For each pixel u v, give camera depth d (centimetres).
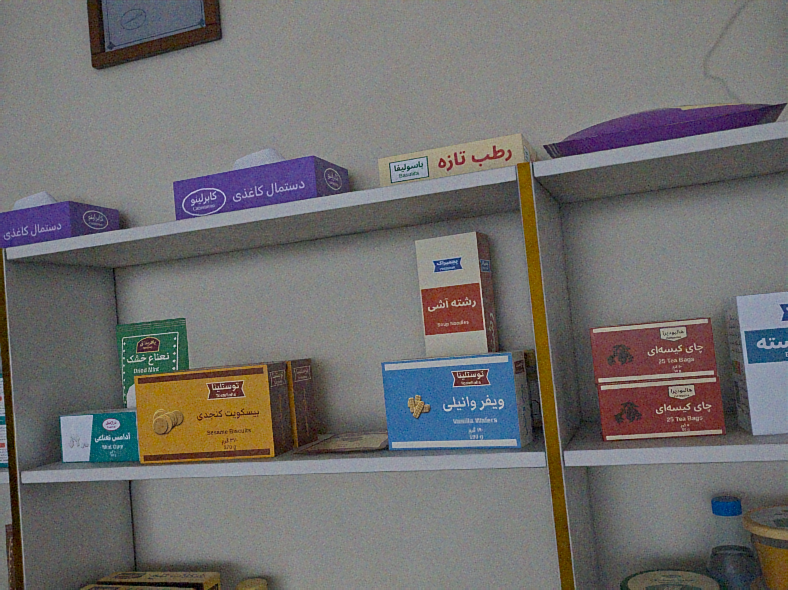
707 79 99.9
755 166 90.4
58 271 118.8
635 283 102.4
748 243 97.9
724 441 79.2
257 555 121.0
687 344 83.9
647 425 84.8
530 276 83.6
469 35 110.8
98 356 125.1
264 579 120.5
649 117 84.2
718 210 99.1
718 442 79.0
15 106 139.4
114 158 131.8
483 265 102.3
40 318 114.4
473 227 110.1
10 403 108.1
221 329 124.0
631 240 102.7
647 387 84.9
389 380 94.0
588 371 104.3
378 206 93.3
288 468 93.7
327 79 118.4
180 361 119.1
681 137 83.1
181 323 120.1
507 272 108.3
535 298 83.4
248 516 121.7
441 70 112.2
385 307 114.5
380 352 114.6
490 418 88.2
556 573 105.3
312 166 102.4
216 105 125.1
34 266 114.4
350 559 115.6
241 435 99.0
